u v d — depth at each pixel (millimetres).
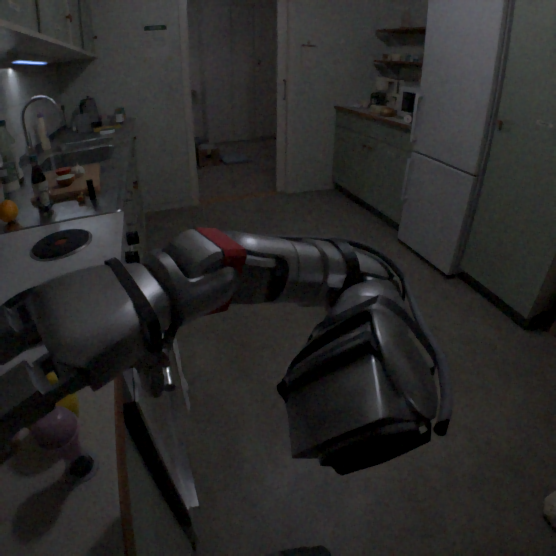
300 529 1022
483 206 1933
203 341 1801
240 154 4967
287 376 203
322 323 244
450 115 1914
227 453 1271
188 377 1594
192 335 1837
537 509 983
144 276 230
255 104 5669
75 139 2062
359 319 245
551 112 1363
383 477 1173
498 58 1501
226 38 4928
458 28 1646
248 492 1138
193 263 244
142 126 2827
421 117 2155
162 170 3095
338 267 325
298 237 364
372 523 1028
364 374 167
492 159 1789
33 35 884
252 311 2012
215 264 250
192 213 3205
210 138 5739
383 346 176
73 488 312
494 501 1040
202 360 1688
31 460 332
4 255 738
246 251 285
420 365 192
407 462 1218
